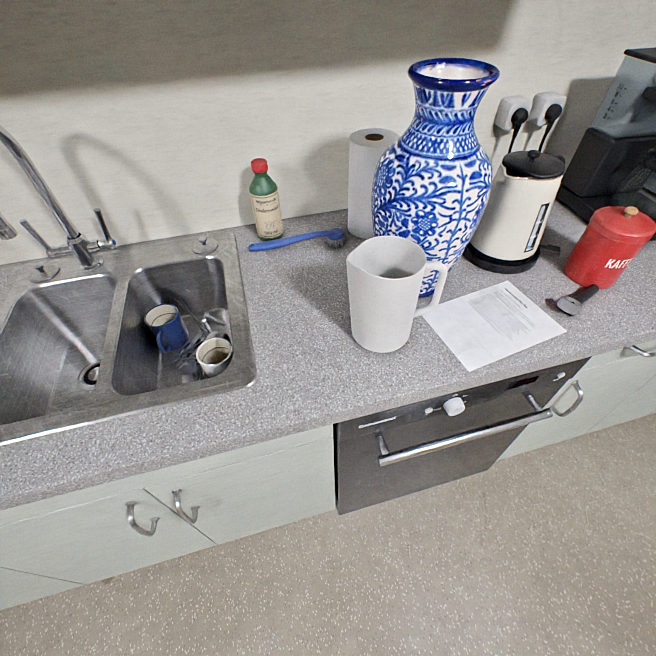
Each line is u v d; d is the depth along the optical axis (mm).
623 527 1263
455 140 538
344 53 748
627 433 1495
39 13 594
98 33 630
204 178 858
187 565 1215
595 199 945
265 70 733
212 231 956
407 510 1315
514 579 1169
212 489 788
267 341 694
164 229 924
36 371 793
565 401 992
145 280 871
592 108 996
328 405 598
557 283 789
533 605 1124
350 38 732
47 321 861
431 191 554
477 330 701
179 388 624
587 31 844
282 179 910
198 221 933
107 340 702
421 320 723
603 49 885
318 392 615
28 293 811
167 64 686
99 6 607
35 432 572
